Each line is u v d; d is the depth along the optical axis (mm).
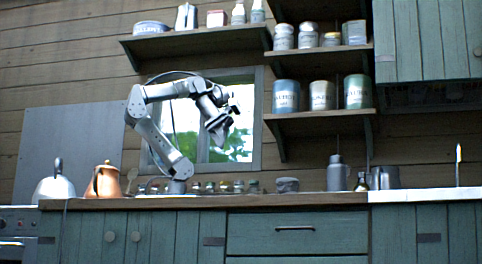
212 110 2326
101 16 3183
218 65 2912
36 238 2286
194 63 2948
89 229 2152
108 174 2381
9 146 3080
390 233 1889
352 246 1907
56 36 3217
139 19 3110
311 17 2810
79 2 3249
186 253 2036
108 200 2144
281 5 2726
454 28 2333
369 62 2617
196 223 2059
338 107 2686
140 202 2111
